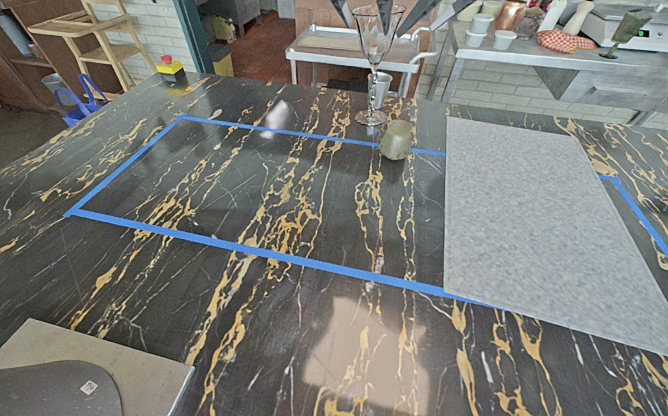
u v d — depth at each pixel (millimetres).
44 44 1873
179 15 1957
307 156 750
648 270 522
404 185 678
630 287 498
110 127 833
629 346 434
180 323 448
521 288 494
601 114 1778
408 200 643
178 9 1928
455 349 427
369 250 548
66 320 448
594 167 736
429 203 638
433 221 601
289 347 426
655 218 616
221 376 398
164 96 971
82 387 337
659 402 385
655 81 1137
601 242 565
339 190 663
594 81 1187
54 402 298
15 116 2429
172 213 606
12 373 297
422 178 696
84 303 468
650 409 379
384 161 741
